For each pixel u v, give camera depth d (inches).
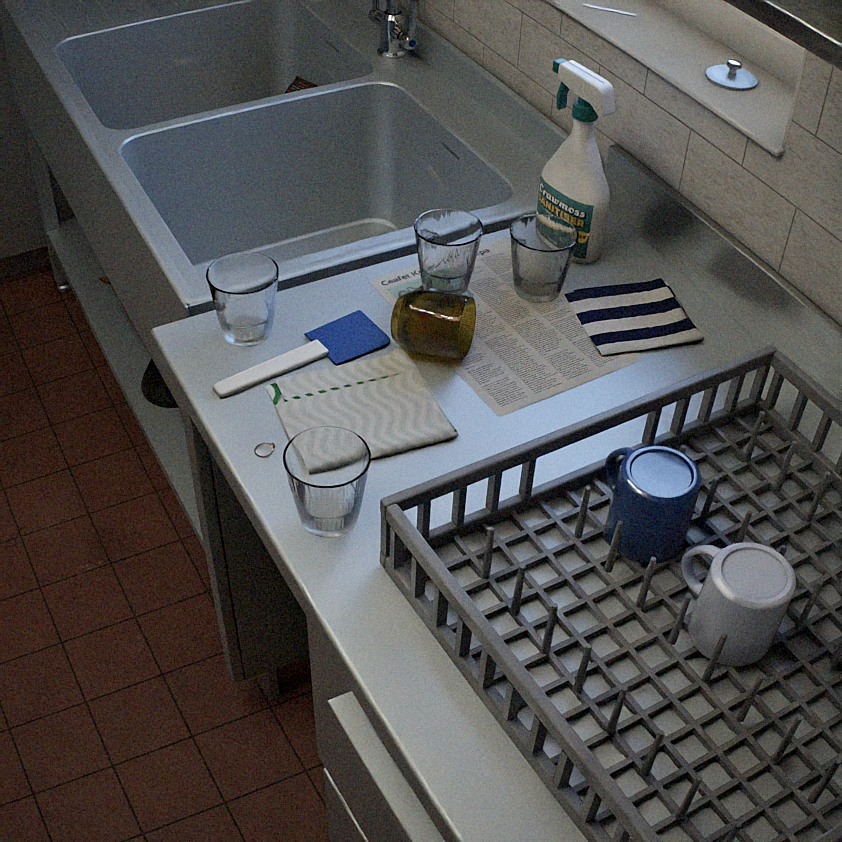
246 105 71.90
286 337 54.97
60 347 107.51
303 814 73.73
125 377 93.08
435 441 49.89
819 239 50.36
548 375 53.54
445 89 74.19
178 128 70.10
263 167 75.02
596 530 46.17
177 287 57.58
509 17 67.12
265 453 49.30
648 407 46.95
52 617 84.59
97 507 92.95
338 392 52.00
